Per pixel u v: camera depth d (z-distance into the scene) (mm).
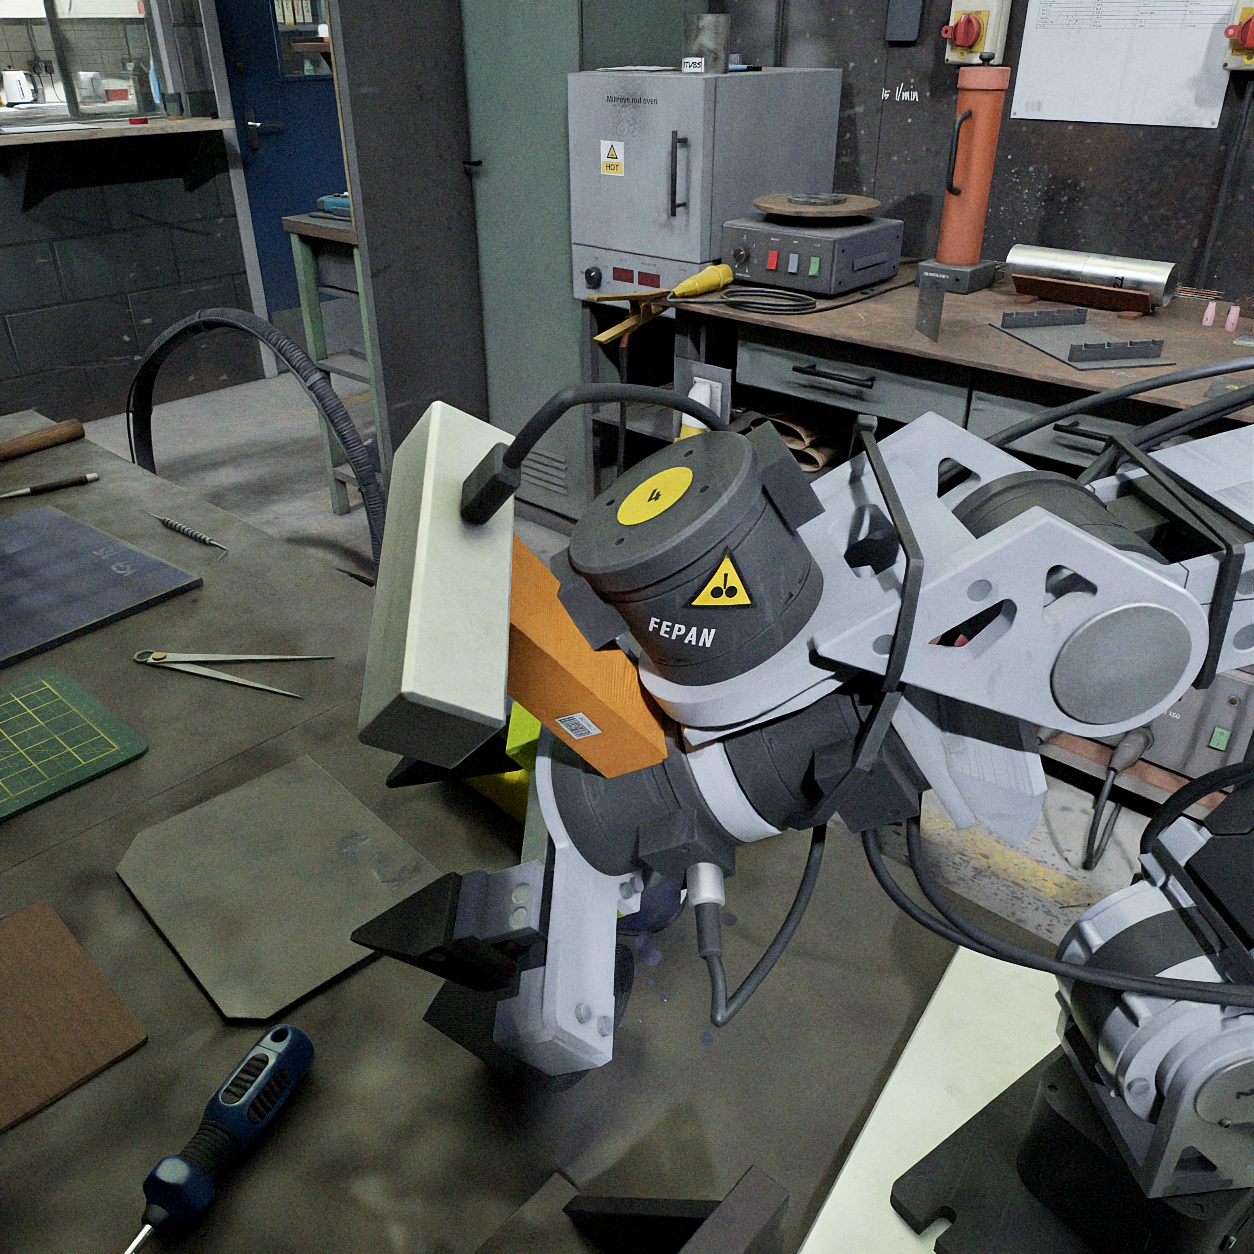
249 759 778
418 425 270
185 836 695
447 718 222
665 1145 507
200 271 4196
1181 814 2006
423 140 2654
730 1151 504
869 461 297
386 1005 581
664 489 276
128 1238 469
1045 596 270
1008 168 2312
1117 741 1883
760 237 2103
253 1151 506
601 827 324
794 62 2559
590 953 316
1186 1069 368
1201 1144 385
